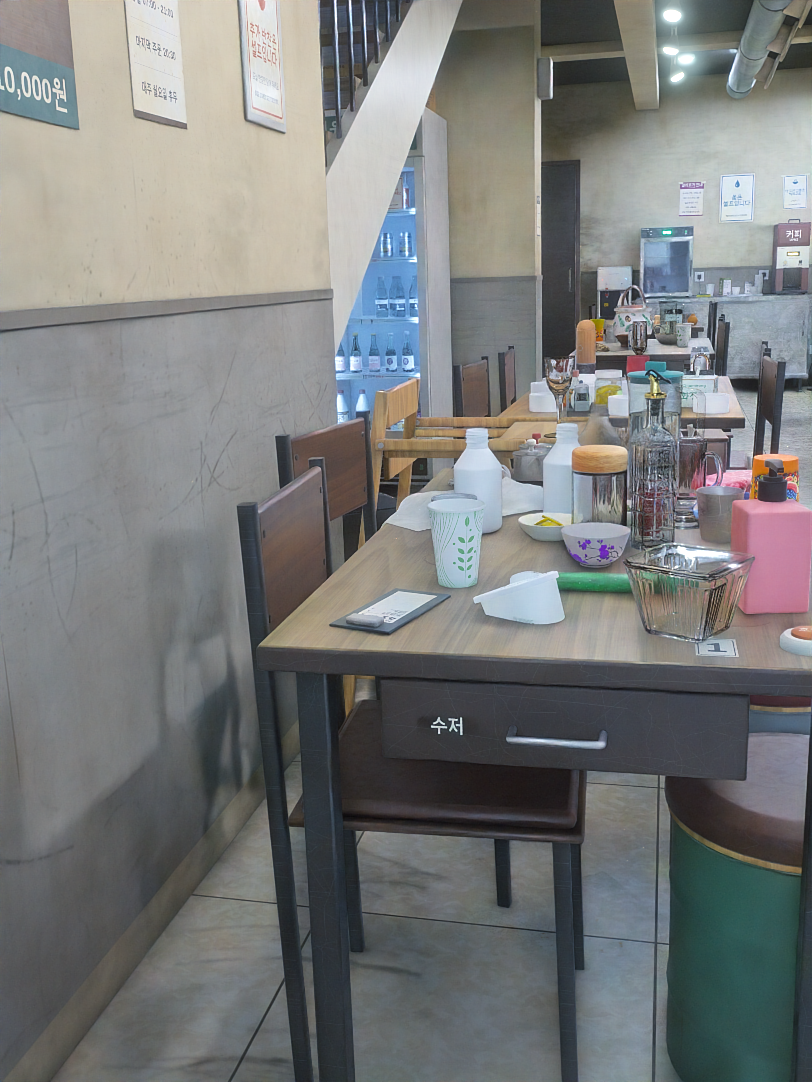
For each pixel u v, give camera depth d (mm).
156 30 1879
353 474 2264
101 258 1718
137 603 1856
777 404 3169
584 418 2945
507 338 6085
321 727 1335
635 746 1222
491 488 1780
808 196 9936
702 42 8118
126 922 1843
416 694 1266
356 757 1592
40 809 1577
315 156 2743
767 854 1381
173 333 1968
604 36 8109
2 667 1478
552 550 1681
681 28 7924
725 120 9948
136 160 1824
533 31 5695
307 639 1306
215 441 2163
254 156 2341
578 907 1817
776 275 9700
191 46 2022
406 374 5677
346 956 1430
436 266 5683
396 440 2665
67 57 1603
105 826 1765
